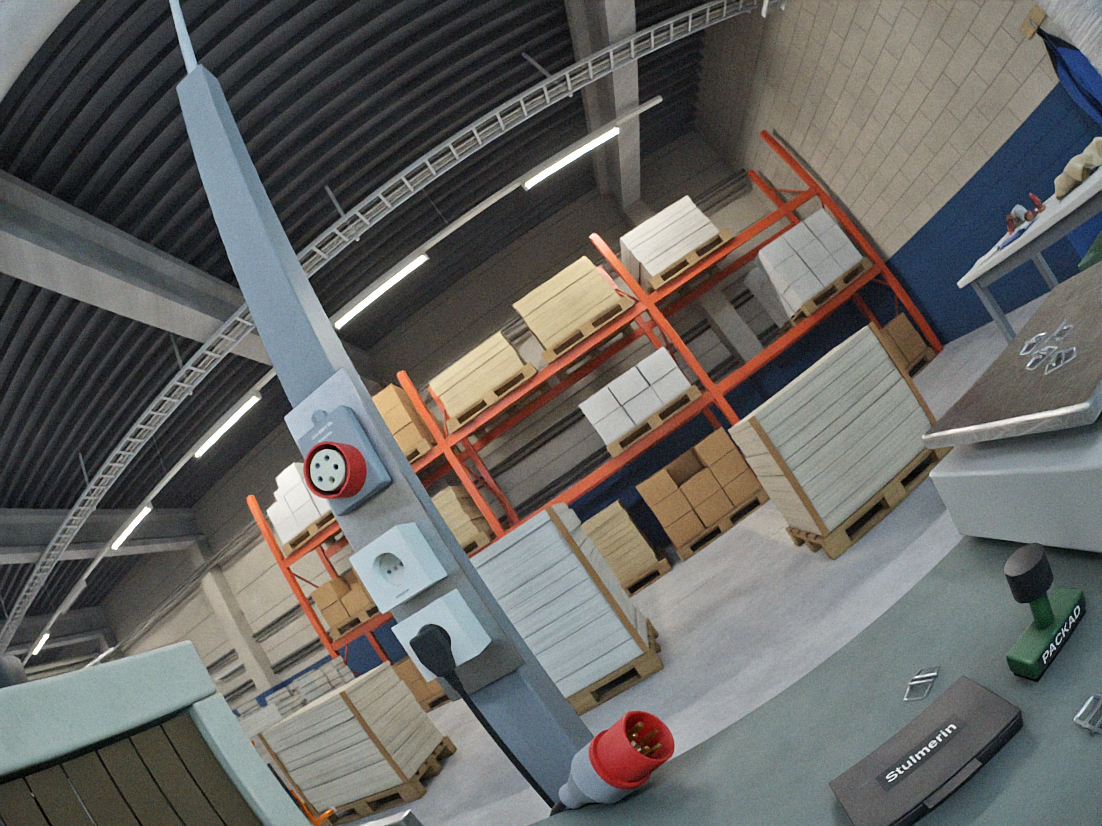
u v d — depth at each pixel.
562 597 3.024
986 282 1.584
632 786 0.372
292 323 0.661
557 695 0.610
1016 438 0.295
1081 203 0.857
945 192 3.755
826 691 0.359
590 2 3.807
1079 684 0.141
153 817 0.357
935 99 3.065
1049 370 0.251
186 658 0.577
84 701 0.374
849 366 2.676
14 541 4.350
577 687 2.937
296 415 0.638
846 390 2.669
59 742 0.304
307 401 0.637
